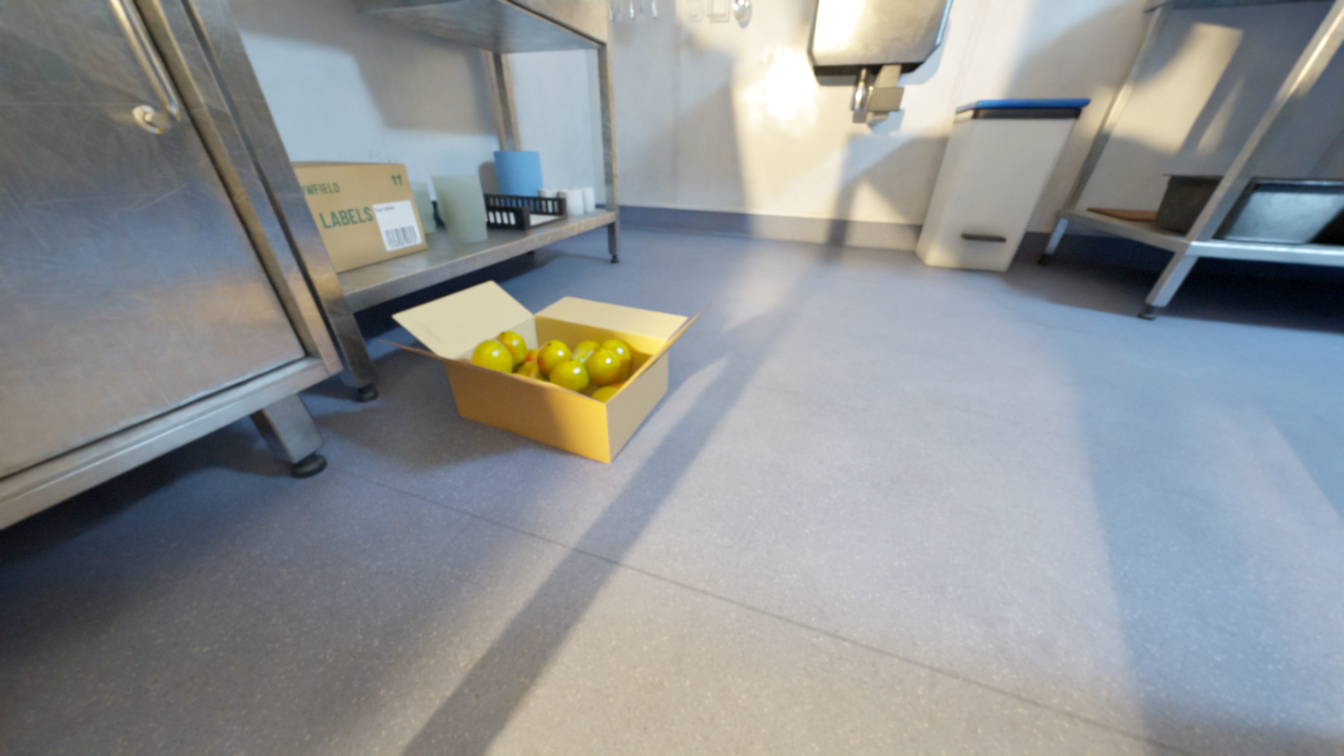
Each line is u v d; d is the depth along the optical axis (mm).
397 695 354
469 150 1448
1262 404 791
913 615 422
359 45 1061
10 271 316
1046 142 1401
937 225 1634
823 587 447
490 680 365
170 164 385
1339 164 1406
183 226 400
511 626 406
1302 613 430
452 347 685
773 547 491
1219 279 1586
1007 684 368
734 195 2091
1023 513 543
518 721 339
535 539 495
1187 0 1348
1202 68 1405
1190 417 748
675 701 353
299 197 589
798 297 1312
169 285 397
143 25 356
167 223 389
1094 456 647
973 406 769
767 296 1316
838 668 377
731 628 407
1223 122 1447
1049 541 505
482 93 1459
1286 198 1017
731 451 644
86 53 331
